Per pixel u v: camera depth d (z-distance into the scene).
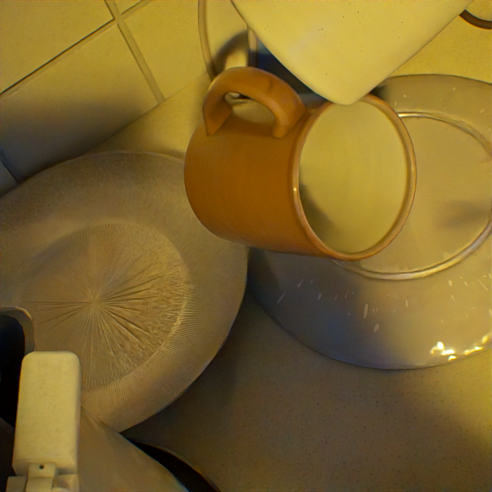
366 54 0.396
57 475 0.235
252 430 0.591
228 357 0.620
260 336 0.621
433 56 0.699
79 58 0.675
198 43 0.722
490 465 0.545
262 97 0.476
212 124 0.529
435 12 0.393
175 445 0.599
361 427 0.575
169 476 0.517
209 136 0.534
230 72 0.488
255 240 0.526
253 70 0.482
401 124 0.514
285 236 0.500
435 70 0.692
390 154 0.531
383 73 0.412
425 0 0.386
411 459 0.558
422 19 0.392
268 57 0.550
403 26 0.391
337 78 0.402
